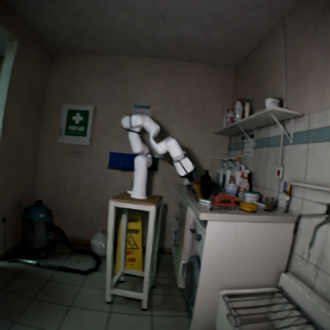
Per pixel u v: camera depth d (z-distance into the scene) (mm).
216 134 2674
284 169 1438
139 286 1854
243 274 1199
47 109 2522
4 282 1482
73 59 2520
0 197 1821
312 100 1171
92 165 2588
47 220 2104
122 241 1866
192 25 1802
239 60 2380
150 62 2588
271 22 1556
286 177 1404
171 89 2618
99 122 2575
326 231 964
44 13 1611
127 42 2216
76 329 1184
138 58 2576
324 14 986
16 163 2076
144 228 2656
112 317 1377
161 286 1894
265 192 1677
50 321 1199
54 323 1190
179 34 1984
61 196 2574
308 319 840
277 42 1574
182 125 2643
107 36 2091
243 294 1095
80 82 2539
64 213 2583
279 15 1439
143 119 1519
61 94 2528
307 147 1200
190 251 1717
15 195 2091
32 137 2361
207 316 1195
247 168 2071
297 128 1312
